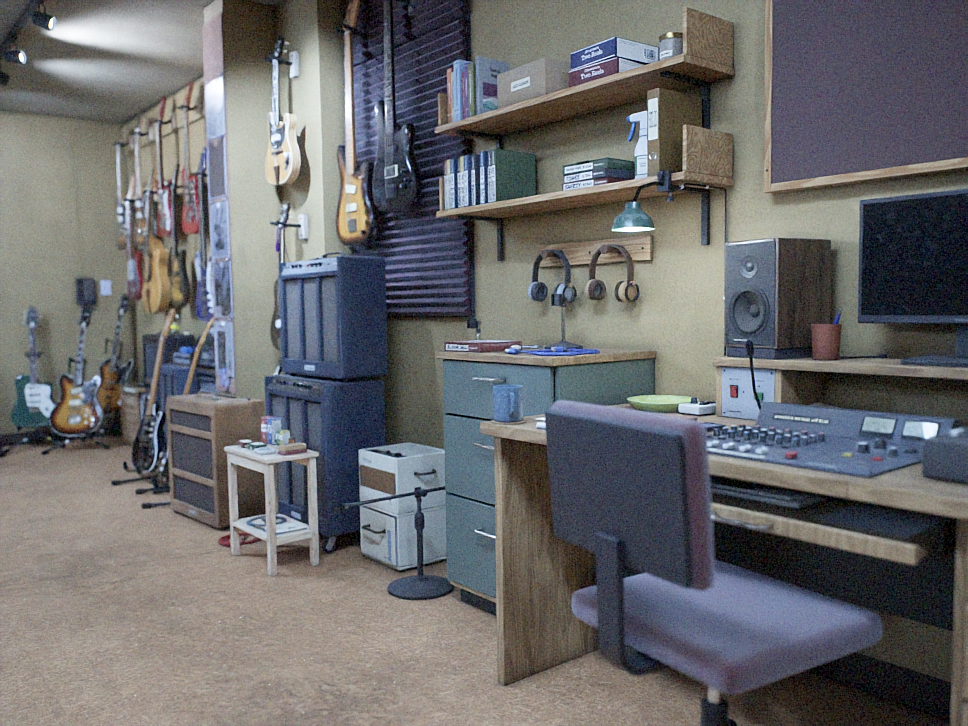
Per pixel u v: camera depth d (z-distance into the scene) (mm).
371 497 3438
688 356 2643
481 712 2169
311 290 3719
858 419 1879
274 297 4226
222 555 3583
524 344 3248
